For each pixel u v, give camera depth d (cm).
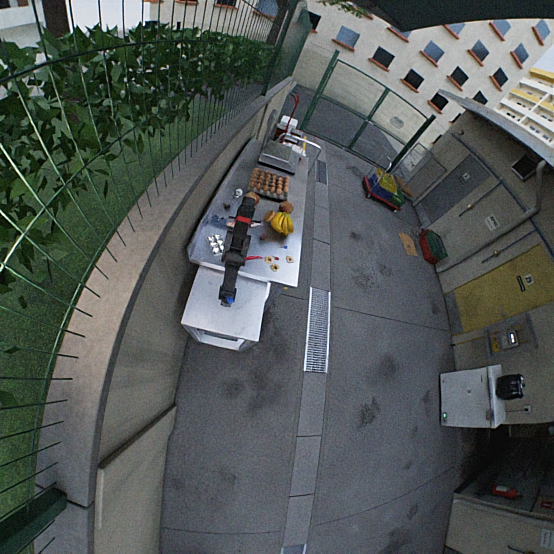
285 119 352.1
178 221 71.6
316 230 256.3
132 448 43.0
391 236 323.5
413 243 345.5
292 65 247.7
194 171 73.3
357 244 274.7
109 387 35.5
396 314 243.4
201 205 96.7
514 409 128.8
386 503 121.0
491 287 220.2
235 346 146.2
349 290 230.9
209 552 62.3
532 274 154.9
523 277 168.4
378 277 260.7
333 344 192.5
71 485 15.8
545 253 137.9
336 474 129.9
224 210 111.7
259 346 167.2
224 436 122.2
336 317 207.9
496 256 217.1
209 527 76.4
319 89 314.3
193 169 73.7
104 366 34.6
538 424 241.1
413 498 128.1
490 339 188.0
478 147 247.4
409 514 115.7
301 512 103.2
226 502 93.3
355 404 170.1
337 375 178.7
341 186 337.1
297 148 258.9
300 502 108.5
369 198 357.5
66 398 26.0
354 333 206.9
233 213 113.0
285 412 147.5
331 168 359.6
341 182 344.9
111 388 37.9
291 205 125.9
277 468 120.9
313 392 163.7
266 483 111.5
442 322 279.6
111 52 40.5
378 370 196.3
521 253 174.4
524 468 100.6
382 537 96.5
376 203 359.5
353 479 130.4
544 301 132.5
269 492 107.7
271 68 128.6
